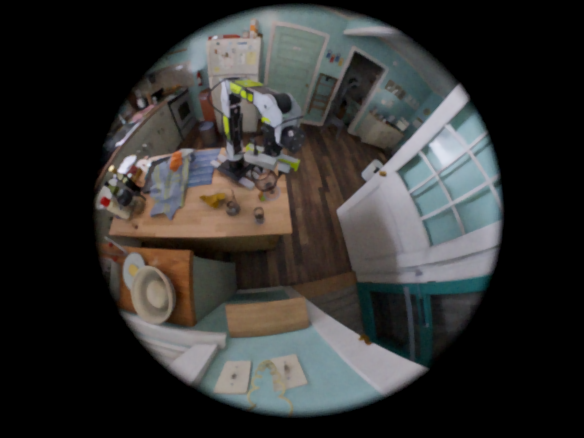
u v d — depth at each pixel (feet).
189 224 1.633
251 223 1.920
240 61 3.084
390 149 10.584
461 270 1.217
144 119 2.344
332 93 6.761
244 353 0.689
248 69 3.528
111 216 1.578
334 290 4.389
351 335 0.788
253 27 1.968
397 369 0.267
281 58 4.562
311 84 6.334
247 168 2.197
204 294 1.593
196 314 1.183
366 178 7.578
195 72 3.768
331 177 7.008
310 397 0.263
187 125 5.684
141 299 0.705
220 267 2.613
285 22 2.481
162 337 0.505
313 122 9.356
